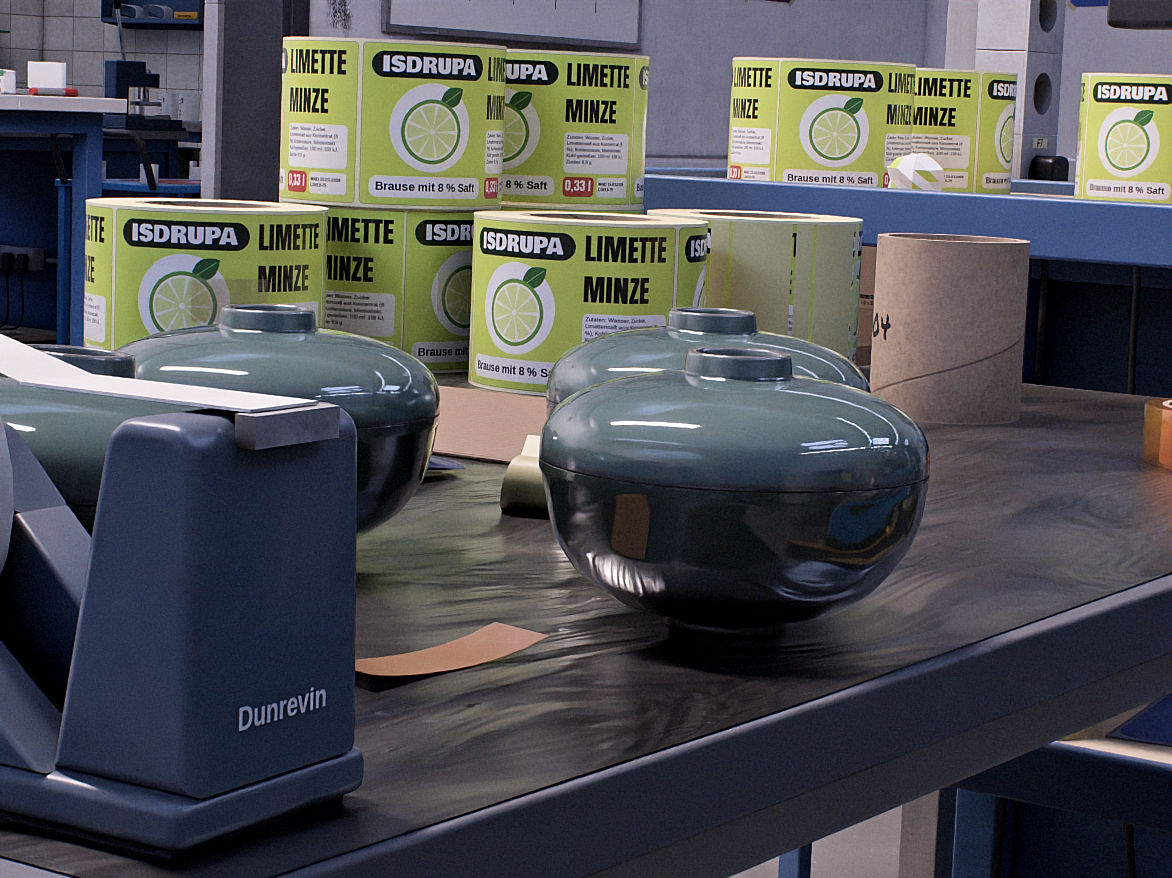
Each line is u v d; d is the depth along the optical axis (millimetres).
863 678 781
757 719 725
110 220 1477
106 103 5268
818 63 1932
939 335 1446
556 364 1009
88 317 1507
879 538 805
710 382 821
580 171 1720
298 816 607
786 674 782
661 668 784
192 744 565
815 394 816
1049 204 1730
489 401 1444
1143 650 947
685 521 788
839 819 850
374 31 6689
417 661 776
